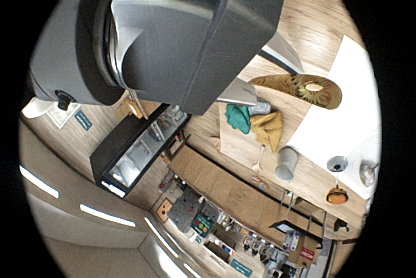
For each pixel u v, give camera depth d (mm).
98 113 1391
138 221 2064
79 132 1195
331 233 1455
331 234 1469
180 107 103
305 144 258
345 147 162
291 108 238
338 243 1292
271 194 2350
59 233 517
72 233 661
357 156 138
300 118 233
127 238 1491
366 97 83
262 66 230
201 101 87
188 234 2700
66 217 611
